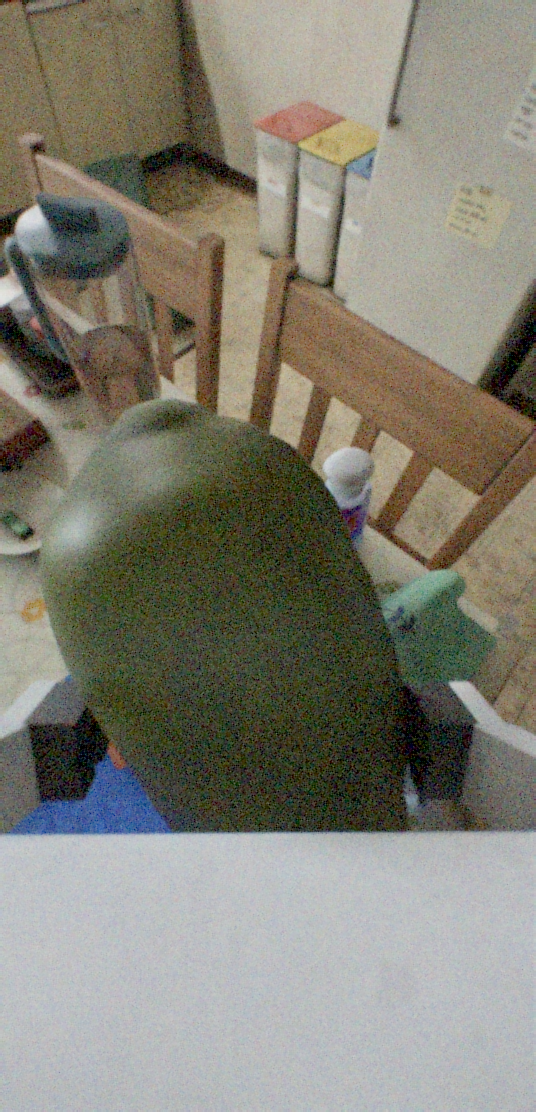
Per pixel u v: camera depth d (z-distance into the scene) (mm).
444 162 1081
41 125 1767
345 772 74
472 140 1019
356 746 74
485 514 530
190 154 2319
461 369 1409
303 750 68
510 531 1380
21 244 350
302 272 1912
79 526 62
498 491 502
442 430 511
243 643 61
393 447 1512
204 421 71
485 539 1363
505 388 1576
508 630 484
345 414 1571
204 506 59
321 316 534
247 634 61
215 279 580
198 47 1933
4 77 1602
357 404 572
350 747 73
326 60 1654
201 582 58
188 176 2268
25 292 436
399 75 995
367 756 76
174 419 70
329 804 75
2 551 481
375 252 1343
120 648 60
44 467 554
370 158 1466
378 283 1403
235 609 60
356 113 1702
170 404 72
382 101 1623
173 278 621
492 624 488
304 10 1598
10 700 428
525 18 847
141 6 1777
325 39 1613
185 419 71
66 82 1744
